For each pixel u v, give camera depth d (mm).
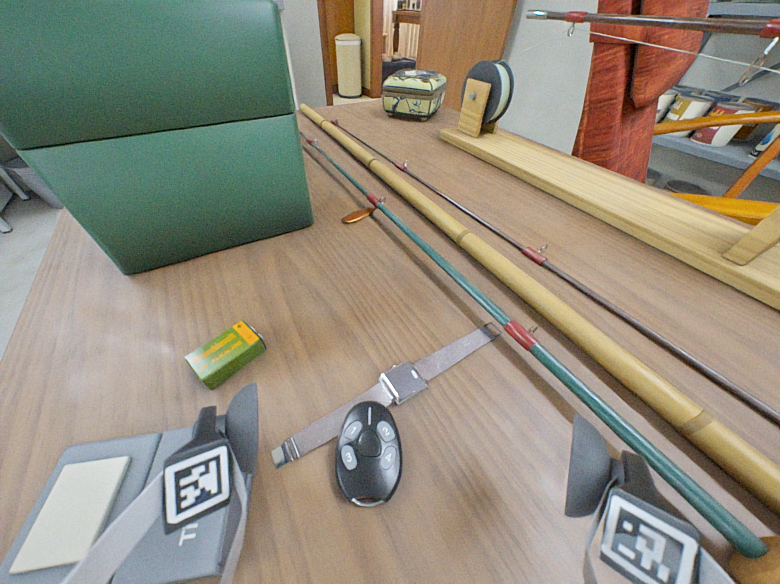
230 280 276
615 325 241
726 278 274
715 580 70
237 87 223
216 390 199
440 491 160
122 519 74
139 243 262
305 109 634
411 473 166
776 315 250
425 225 343
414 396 196
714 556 142
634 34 514
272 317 244
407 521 150
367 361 216
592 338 212
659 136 1160
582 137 636
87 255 300
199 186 255
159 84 202
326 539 145
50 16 163
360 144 527
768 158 806
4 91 172
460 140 507
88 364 213
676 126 861
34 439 177
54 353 219
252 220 299
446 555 141
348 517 151
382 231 334
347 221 341
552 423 185
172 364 213
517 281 256
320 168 453
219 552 123
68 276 278
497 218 355
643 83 548
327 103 2429
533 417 188
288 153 272
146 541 124
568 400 196
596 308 254
